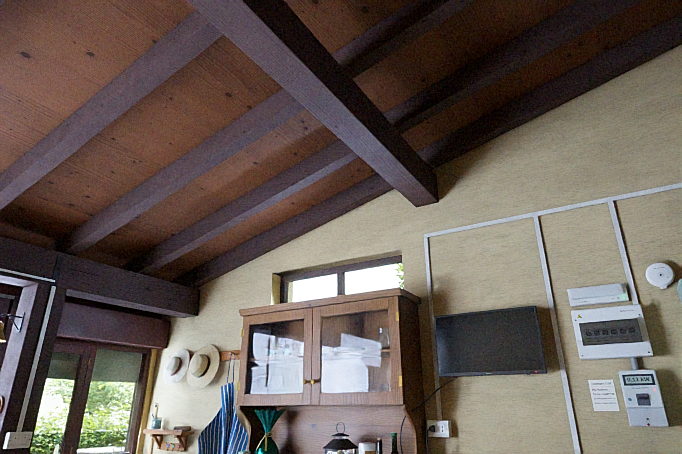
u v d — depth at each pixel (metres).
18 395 2.579
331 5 1.975
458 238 2.789
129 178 2.691
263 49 1.685
